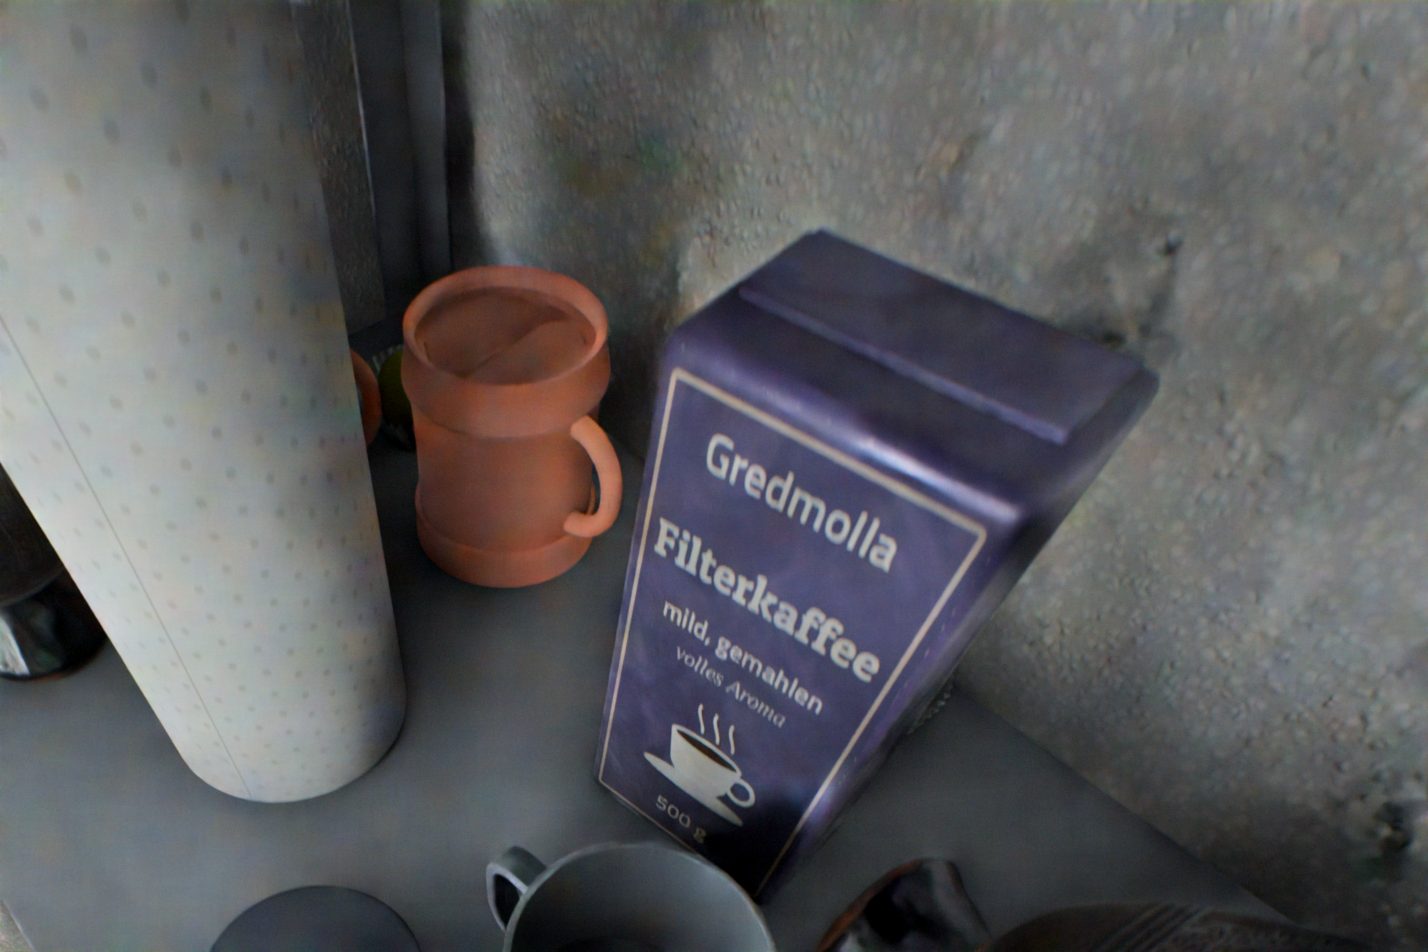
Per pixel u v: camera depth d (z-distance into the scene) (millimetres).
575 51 345
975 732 337
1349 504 241
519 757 333
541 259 421
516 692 348
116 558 217
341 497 230
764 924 223
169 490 197
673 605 224
